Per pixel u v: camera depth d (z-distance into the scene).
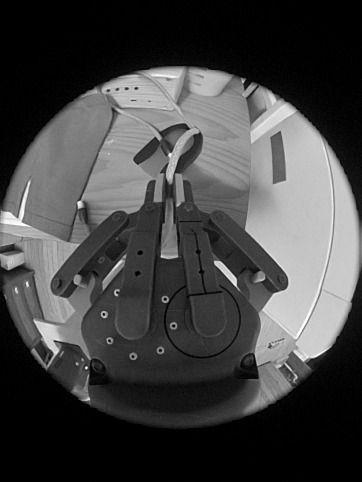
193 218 0.070
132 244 0.055
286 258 0.167
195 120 0.143
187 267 0.051
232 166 0.162
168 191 0.101
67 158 0.123
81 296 0.053
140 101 0.112
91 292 0.055
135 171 0.148
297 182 0.143
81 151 0.126
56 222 0.139
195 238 0.058
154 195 0.079
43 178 0.120
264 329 1.381
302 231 0.140
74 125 0.112
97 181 0.143
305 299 0.120
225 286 0.054
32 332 0.676
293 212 0.157
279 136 0.156
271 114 0.103
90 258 0.056
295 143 0.126
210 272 0.051
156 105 0.122
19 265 0.833
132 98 0.104
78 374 0.136
